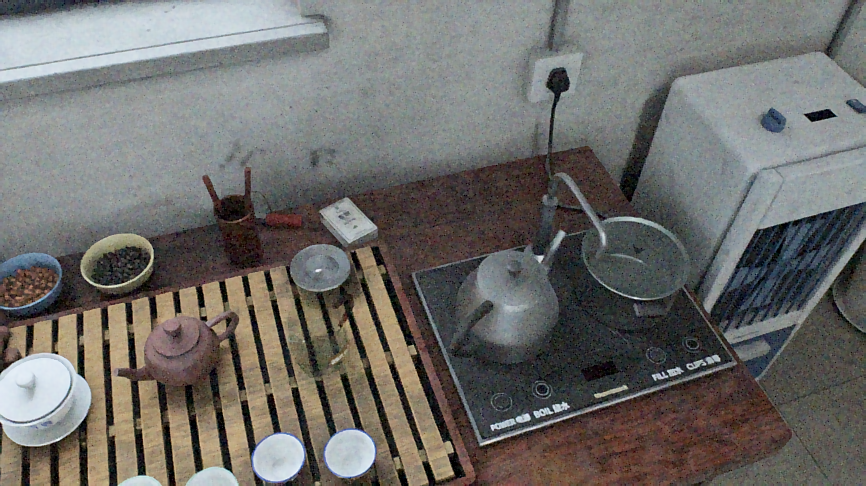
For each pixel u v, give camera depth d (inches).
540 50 46.13
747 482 63.56
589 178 49.92
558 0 43.47
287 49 38.37
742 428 37.60
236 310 39.02
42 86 35.22
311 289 38.58
